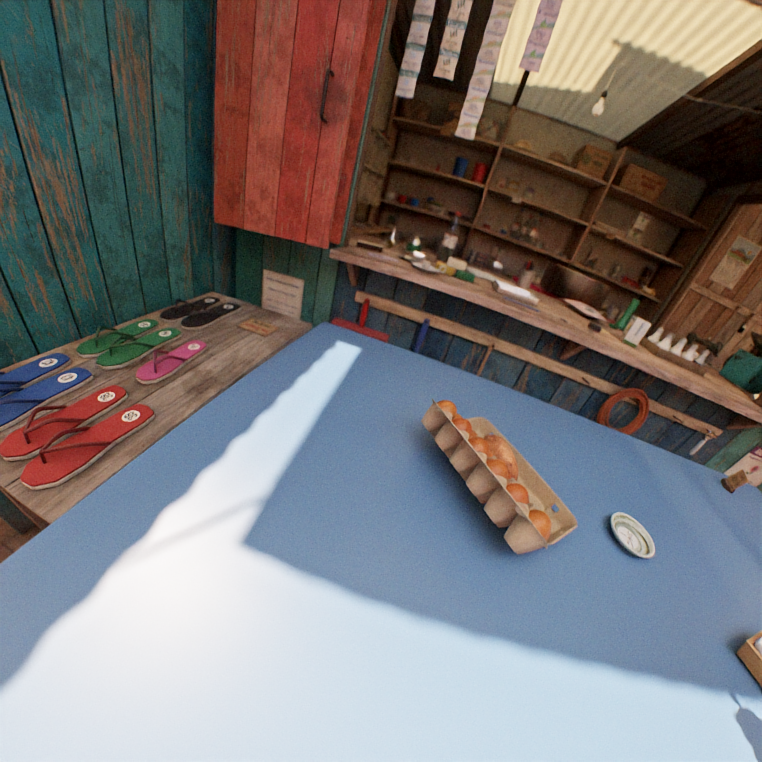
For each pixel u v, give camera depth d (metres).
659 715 0.248
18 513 0.685
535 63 0.700
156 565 0.278
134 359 0.677
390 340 1.228
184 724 0.185
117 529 0.293
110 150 0.637
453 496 0.476
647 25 0.980
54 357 0.591
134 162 0.711
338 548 0.358
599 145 1.992
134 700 0.186
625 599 0.369
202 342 0.810
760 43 0.795
